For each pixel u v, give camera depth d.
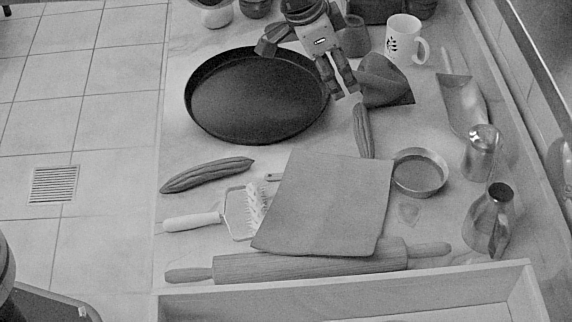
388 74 1.423
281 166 1.328
